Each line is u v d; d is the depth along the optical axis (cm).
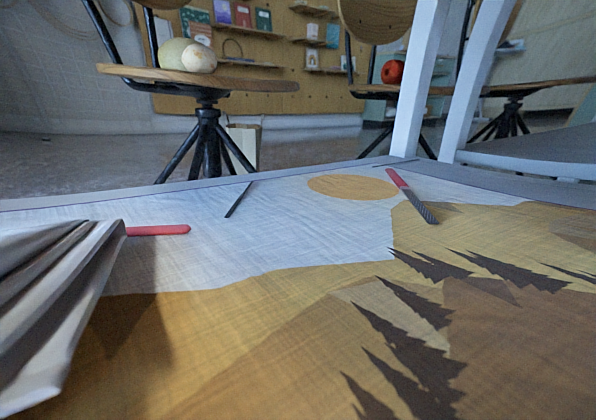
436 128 389.8
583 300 25.9
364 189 50.5
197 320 21.1
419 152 233.8
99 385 17.0
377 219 38.8
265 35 285.1
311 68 308.9
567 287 27.3
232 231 34.0
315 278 26.1
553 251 33.0
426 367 18.4
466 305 23.9
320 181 54.1
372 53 123.6
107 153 186.7
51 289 17.2
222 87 56.7
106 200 41.3
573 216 42.3
